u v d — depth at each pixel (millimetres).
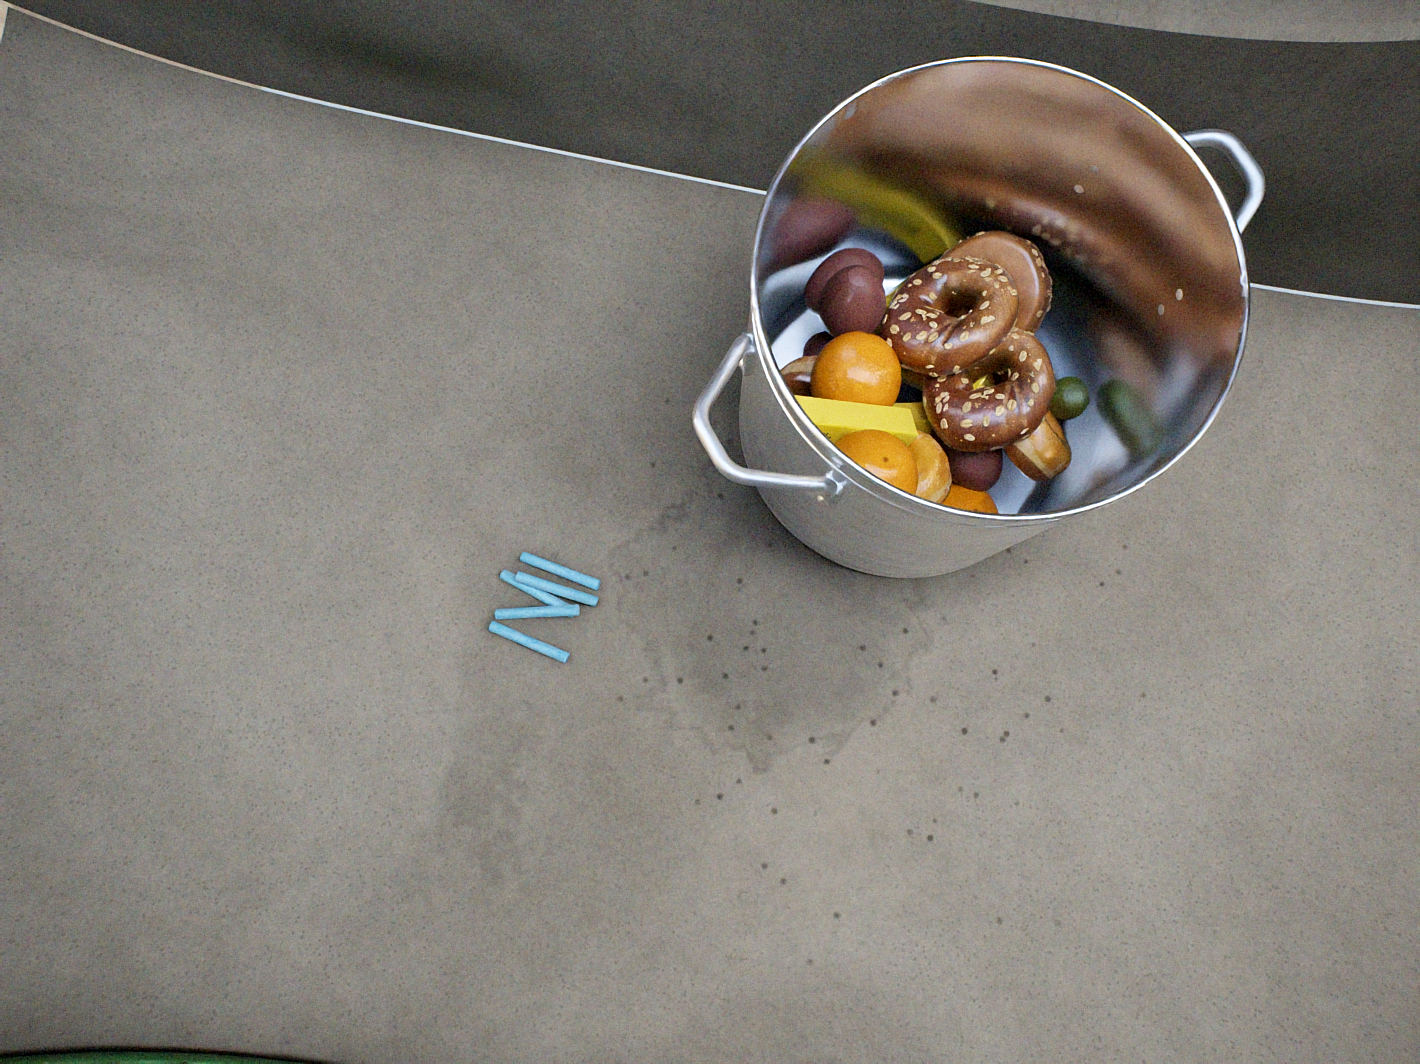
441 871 800
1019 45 672
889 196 764
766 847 810
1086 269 756
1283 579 867
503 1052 774
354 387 883
